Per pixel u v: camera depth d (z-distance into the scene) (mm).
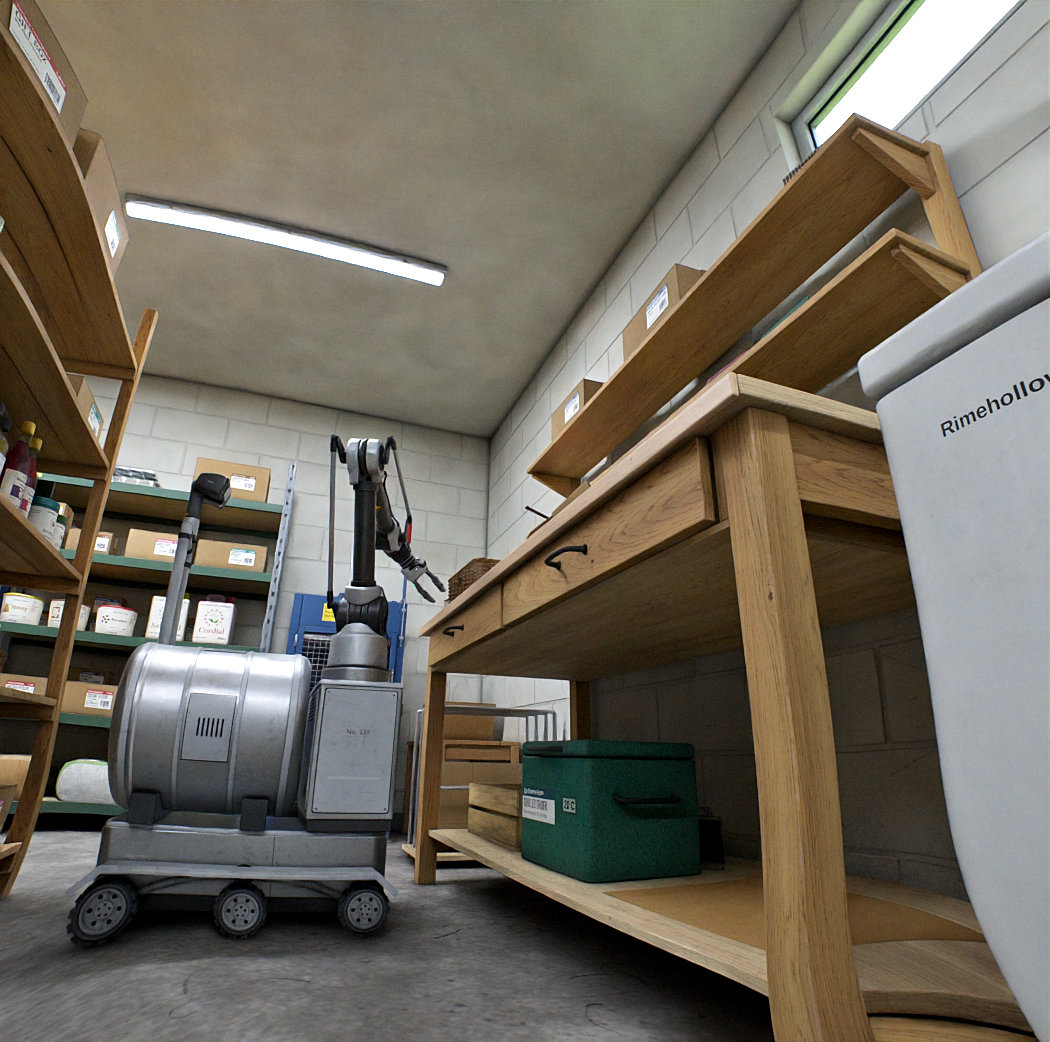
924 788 1178
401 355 3725
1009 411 507
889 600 1178
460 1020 954
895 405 628
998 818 473
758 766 703
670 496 920
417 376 3926
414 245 2917
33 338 1374
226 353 3739
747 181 2027
